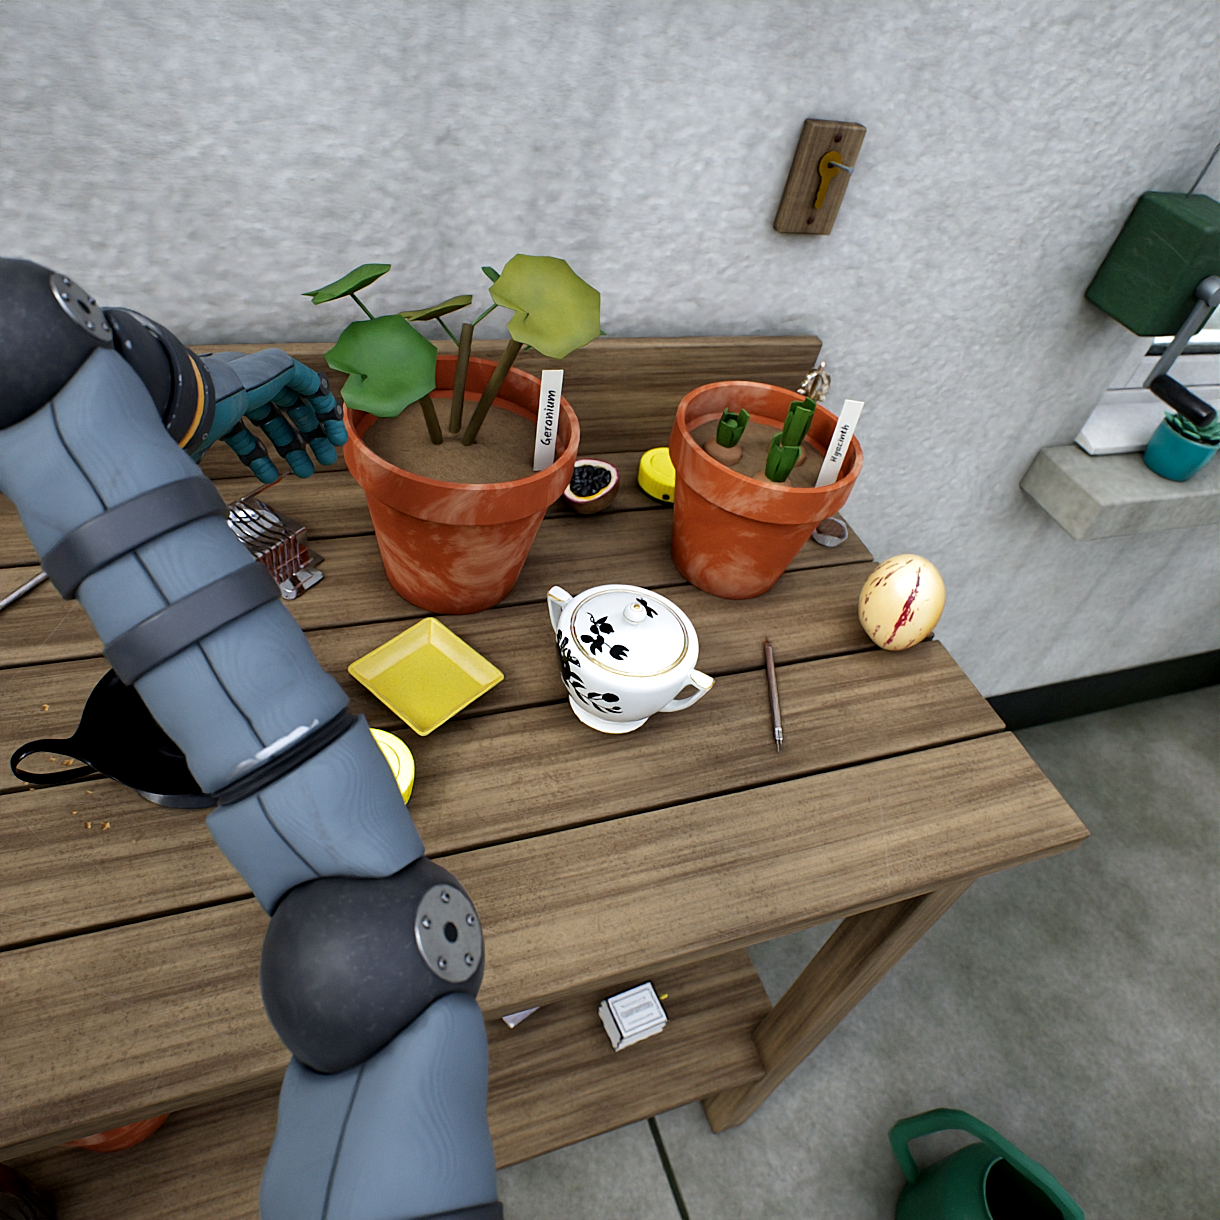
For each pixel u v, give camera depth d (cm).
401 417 71.6
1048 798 71.9
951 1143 132.2
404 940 30.0
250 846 31.1
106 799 57.7
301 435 54.4
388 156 69.6
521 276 57.8
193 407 36.9
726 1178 123.7
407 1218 26.0
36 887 52.9
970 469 123.8
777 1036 105.9
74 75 59.3
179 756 57.5
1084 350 114.0
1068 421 123.5
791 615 82.3
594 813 63.5
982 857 66.6
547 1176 120.1
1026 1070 142.1
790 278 90.8
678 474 74.9
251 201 68.6
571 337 57.6
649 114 74.1
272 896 32.3
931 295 98.7
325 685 32.8
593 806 63.9
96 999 49.1
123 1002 49.2
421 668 69.4
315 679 32.6
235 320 74.7
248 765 30.6
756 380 95.3
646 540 86.5
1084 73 85.2
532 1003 54.4
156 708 31.0
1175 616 182.7
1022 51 81.4
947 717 76.5
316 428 54.2
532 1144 99.5
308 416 53.4
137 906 53.2
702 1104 129.8
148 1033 48.4
